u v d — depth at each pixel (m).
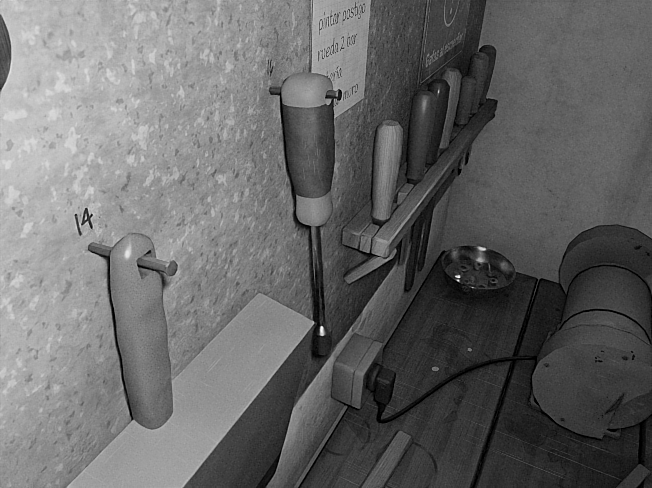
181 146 0.292
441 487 0.738
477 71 0.791
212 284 0.361
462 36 0.764
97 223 0.253
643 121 0.921
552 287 1.119
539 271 1.156
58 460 0.273
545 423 0.832
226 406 0.321
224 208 0.348
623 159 0.967
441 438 0.805
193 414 0.313
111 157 0.250
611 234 0.885
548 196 1.066
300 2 0.358
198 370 0.337
